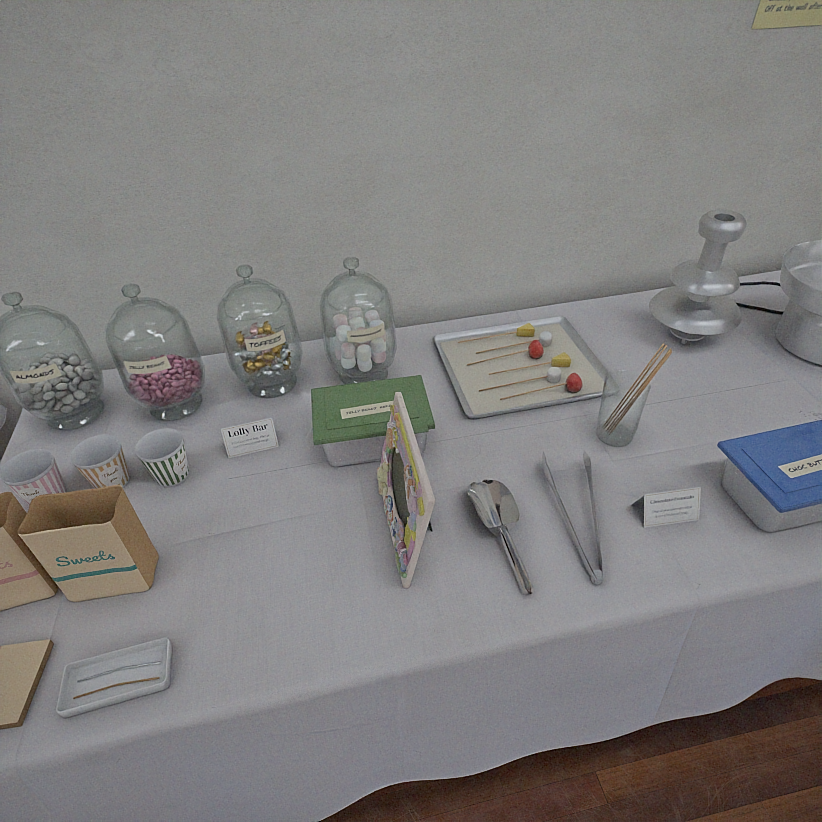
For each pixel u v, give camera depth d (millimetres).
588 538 876
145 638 779
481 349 1239
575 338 1258
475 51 1045
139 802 780
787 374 1152
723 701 1001
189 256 1162
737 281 1139
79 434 1081
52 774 694
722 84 1181
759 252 1466
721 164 1290
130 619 800
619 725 968
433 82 1061
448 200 1205
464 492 949
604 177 1248
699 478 958
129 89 972
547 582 822
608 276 1411
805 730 1367
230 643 770
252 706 714
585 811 1258
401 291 1314
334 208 1164
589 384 1141
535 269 1354
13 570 780
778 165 1323
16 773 680
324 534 895
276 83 1010
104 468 927
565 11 1038
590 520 901
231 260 1185
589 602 798
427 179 1168
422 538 758
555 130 1163
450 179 1178
